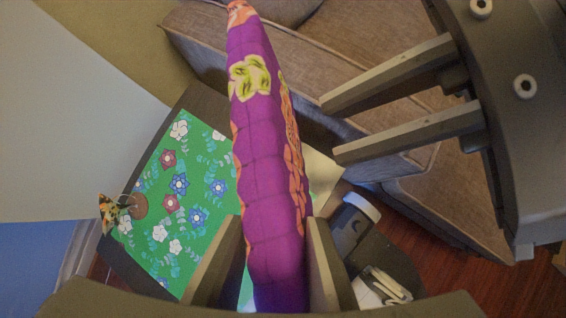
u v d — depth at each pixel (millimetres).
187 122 488
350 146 86
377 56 682
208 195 455
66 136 283
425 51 59
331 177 455
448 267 981
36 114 212
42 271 707
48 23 168
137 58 571
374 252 868
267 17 551
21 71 163
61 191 311
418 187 614
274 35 491
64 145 286
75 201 356
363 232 851
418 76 66
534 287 884
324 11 722
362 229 850
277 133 95
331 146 673
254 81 95
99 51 436
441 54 56
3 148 172
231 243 72
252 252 78
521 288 898
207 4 530
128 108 401
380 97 83
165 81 746
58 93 236
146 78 652
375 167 597
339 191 1090
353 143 85
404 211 919
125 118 406
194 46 536
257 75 96
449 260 989
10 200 201
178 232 441
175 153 475
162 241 438
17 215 220
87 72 270
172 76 765
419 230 1033
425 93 648
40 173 252
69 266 885
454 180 599
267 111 93
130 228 445
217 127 484
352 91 83
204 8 522
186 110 496
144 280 421
